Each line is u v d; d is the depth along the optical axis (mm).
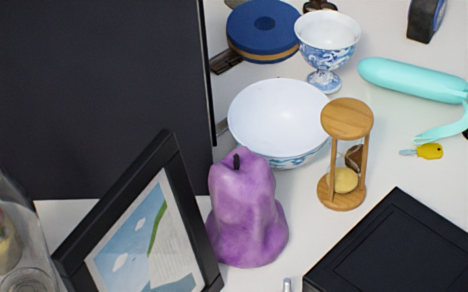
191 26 900
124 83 956
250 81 1212
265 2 1274
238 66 1231
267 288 1008
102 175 1062
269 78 1215
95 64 937
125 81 954
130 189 835
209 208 1081
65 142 1021
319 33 1187
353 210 1072
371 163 1116
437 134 1114
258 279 1016
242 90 1114
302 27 1165
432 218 1014
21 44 917
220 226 1001
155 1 878
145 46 919
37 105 979
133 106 980
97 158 1040
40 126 1003
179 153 884
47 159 1042
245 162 979
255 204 962
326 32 1187
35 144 1024
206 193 1084
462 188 1087
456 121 1155
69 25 899
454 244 991
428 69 1148
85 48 921
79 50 923
